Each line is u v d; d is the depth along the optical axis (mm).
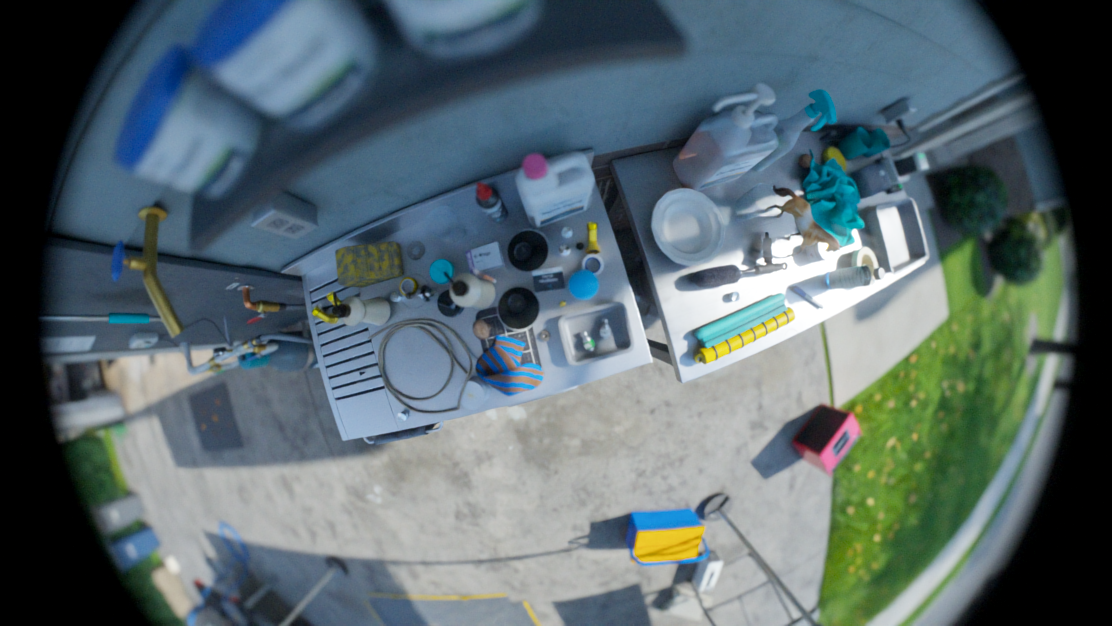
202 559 1438
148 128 67
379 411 669
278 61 98
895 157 619
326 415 1520
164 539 1431
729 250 679
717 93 475
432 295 655
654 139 636
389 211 603
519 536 1488
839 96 486
